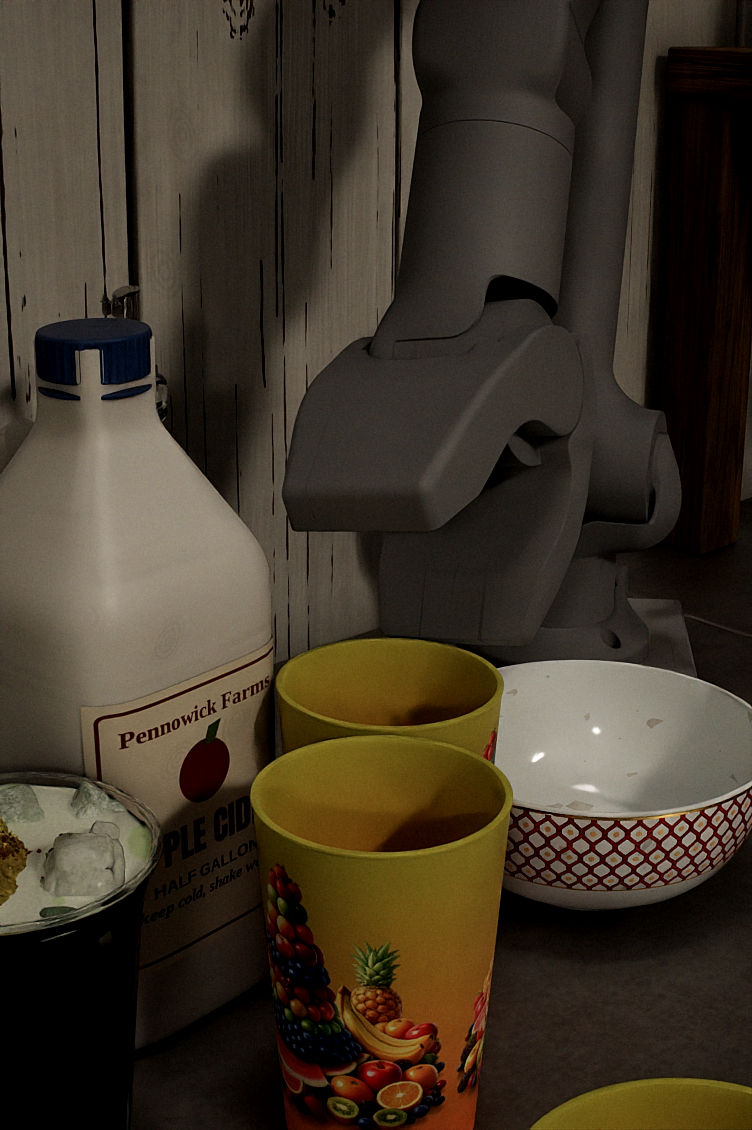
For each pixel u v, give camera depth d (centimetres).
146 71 76.9
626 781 75.2
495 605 63.9
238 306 84.6
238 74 80.7
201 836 57.6
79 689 53.1
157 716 54.6
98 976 47.3
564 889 64.1
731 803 63.4
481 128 64.4
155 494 54.8
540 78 64.5
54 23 72.9
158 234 80.0
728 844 64.7
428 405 58.9
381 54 86.9
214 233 82.3
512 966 64.1
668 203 105.0
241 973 61.1
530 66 64.4
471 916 49.4
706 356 105.6
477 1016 51.7
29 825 50.6
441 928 48.8
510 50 64.4
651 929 66.6
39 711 54.4
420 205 65.2
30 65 72.7
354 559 95.3
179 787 56.2
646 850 62.5
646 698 75.3
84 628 52.4
